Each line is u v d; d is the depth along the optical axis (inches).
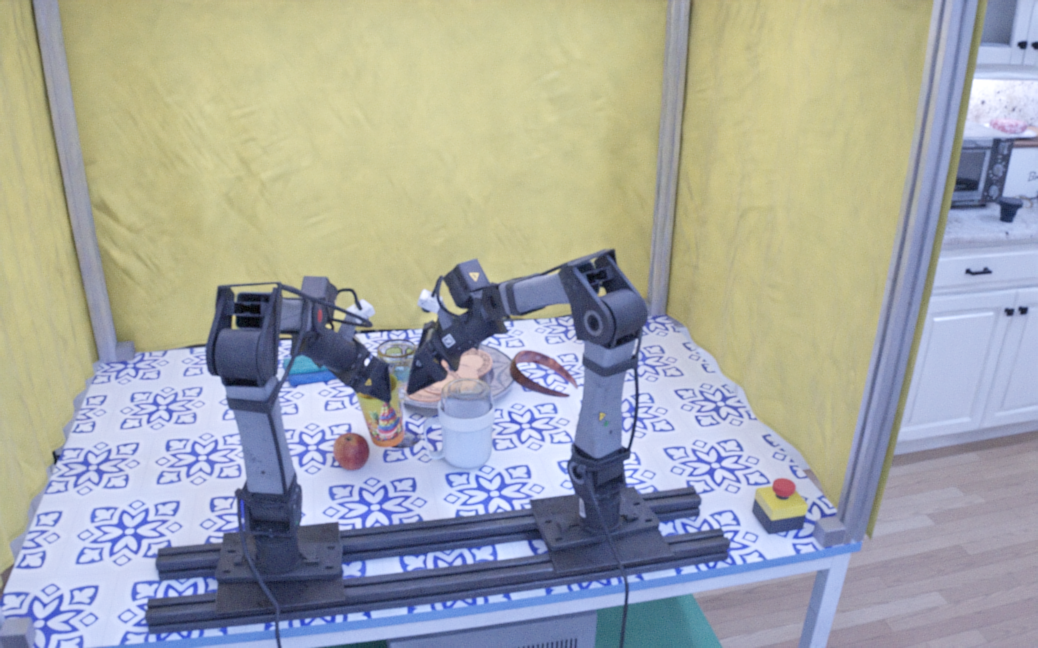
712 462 64.66
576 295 48.16
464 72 76.47
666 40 77.64
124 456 64.78
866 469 53.01
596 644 79.71
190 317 81.16
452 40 75.05
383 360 58.71
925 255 46.94
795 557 55.06
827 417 60.80
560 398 73.41
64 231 72.59
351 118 75.91
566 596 52.27
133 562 53.77
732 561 54.44
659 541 53.60
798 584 99.40
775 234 65.63
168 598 48.73
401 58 74.54
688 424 69.59
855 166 54.70
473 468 64.06
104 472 62.78
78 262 74.88
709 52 74.41
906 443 123.47
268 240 79.21
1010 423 121.86
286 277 80.98
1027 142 115.69
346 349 57.92
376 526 55.30
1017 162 116.17
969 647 89.02
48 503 59.09
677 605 84.32
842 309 57.82
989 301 110.63
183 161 74.42
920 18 46.26
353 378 57.98
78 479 61.87
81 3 67.15
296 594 49.09
